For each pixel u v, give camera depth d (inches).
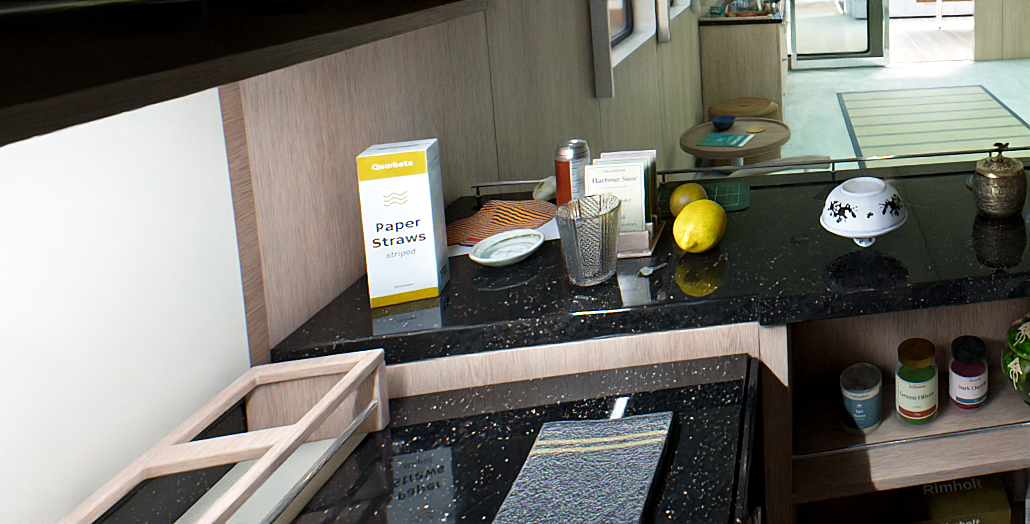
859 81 248.78
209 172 29.15
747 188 50.38
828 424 43.18
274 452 25.75
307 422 27.13
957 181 51.85
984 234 43.17
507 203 46.29
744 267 39.17
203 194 28.88
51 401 23.76
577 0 77.27
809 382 46.44
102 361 25.23
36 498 23.44
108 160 25.34
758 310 36.02
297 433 26.62
